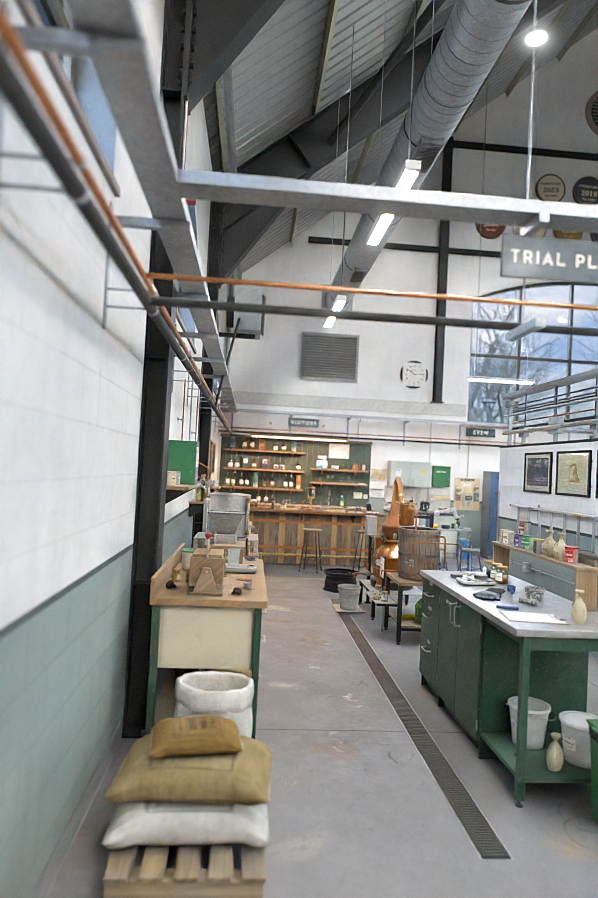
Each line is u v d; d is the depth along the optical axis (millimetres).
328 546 10657
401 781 3338
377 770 3448
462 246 13209
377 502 12914
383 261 13059
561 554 3895
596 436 6204
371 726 4041
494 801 3180
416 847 2755
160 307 3012
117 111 1943
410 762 3564
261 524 10571
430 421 12698
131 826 2467
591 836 2909
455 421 12741
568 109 13485
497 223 2651
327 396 12841
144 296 2508
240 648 3522
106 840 2438
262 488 12497
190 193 2508
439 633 4443
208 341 5519
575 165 13464
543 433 13247
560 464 6728
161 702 3782
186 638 3499
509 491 8043
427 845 2774
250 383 12763
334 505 12821
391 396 12998
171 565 4185
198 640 3504
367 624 6737
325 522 10659
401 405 12964
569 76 13506
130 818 2483
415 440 12785
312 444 12817
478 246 13238
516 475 7857
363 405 12898
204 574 3564
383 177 7279
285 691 4595
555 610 3639
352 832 2844
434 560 6200
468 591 4105
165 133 2079
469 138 13284
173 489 4067
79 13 1523
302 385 12850
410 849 2738
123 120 1993
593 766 3041
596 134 13515
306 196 2482
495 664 3672
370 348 12988
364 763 3523
